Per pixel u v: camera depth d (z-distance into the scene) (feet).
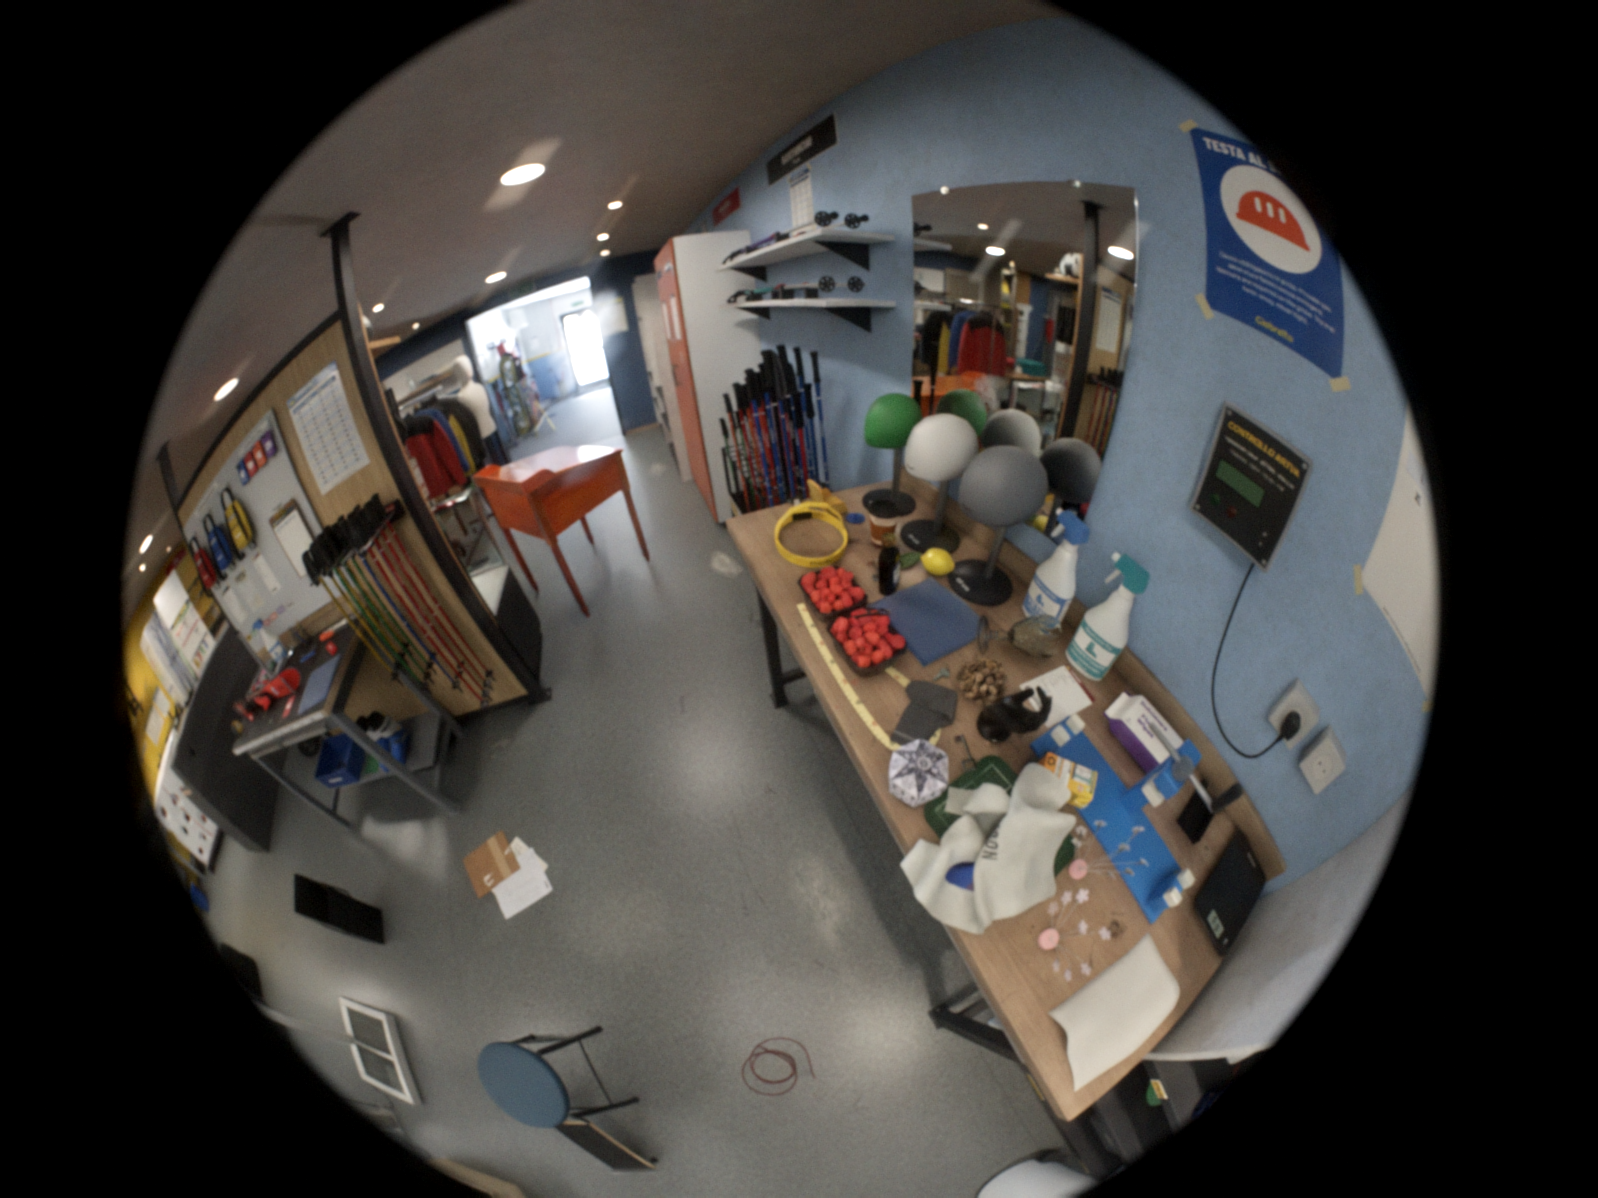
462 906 3.344
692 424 8.293
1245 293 0.523
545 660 6.697
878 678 2.444
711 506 9.125
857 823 4.410
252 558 2.088
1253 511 0.964
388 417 2.786
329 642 3.039
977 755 1.987
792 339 5.619
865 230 2.990
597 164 2.925
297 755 4.522
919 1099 1.722
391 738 4.132
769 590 3.119
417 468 3.803
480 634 4.827
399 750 4.172
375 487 3.001
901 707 2.276
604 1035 2.420
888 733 2.161
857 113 1.901
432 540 3.727
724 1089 2.023
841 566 3.270
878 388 4.112
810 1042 2.485
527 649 6.103
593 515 10.594
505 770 5.038
